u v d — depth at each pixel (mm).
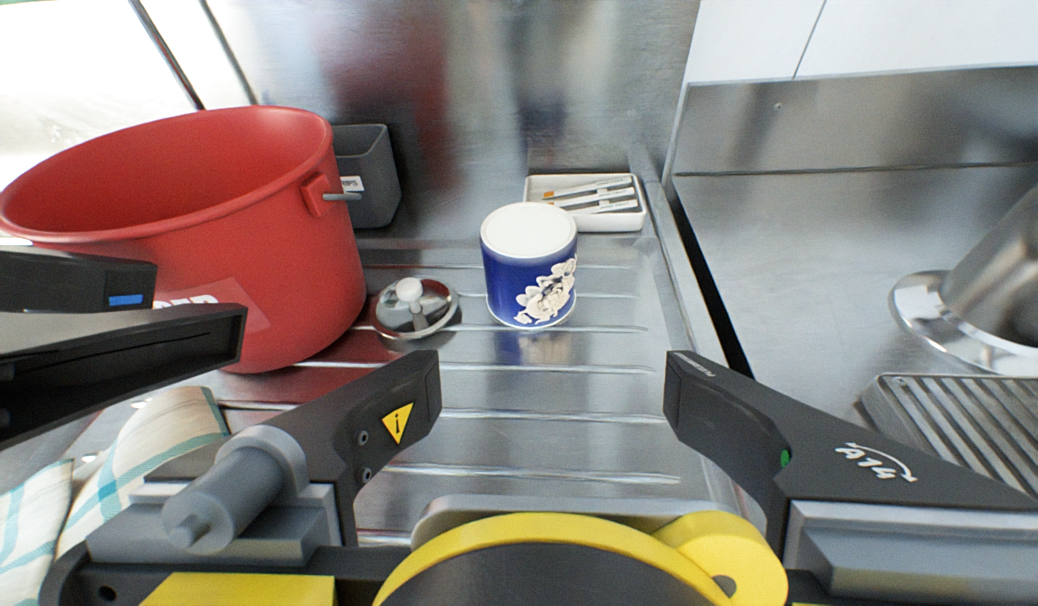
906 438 228
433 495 242
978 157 455
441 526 58
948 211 404
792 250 376
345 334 339
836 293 334
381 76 407
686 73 423
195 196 337
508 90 409
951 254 360
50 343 106
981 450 217
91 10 388
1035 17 377
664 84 396
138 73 424
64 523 225
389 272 395
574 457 254
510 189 485
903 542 67
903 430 230
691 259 411
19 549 219
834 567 63
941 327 292
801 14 384
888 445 89
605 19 362
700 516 53
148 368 149
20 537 225
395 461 256
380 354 322
